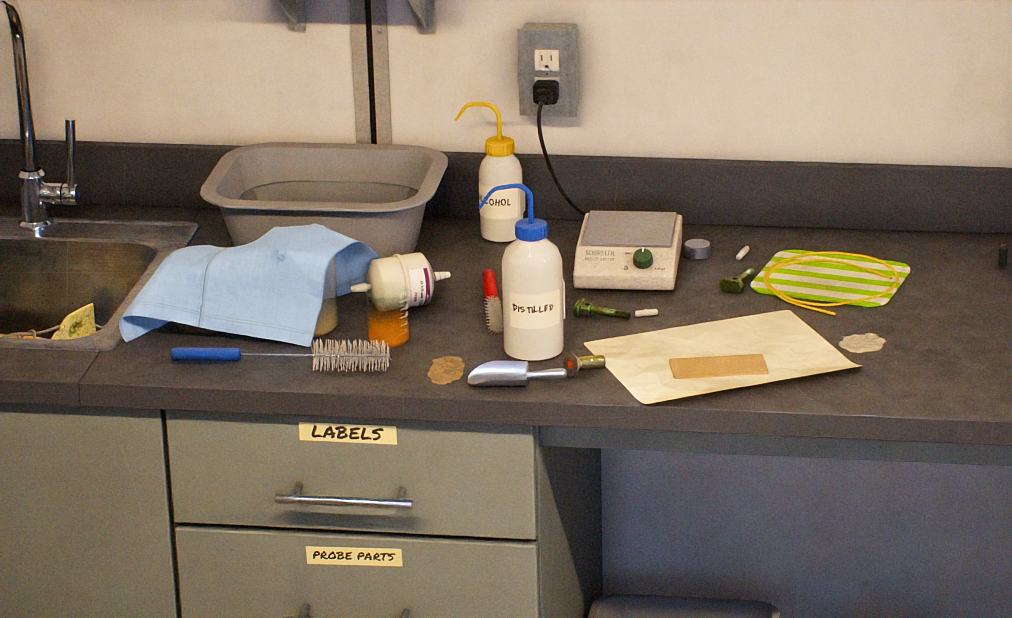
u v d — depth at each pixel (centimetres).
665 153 393.7
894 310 365.2
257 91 399.4
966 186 386.8
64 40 400.9
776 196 391.5
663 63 388.7
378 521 354.1
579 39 389.2
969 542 409.4
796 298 369.6
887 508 409.3
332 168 393.5
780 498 411.2
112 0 397.5
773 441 344.9
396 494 350.1
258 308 359.0
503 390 345.4
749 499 412.1
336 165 393.4
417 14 384.8
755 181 391.1
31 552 363.5
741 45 386.1
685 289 373.3
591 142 394.7
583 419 342.1
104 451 356.2
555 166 394.7
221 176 383.6
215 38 397.3
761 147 391.2
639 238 376.2
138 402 350.4
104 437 355.4
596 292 373.2
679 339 358.0
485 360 353.8
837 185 389.5
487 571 354.5
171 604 363.3
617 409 340.9
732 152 392.1
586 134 394.4
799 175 389.8
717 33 385.9
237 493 355.6
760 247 386.4
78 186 397.4
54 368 354.8
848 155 389.8
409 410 345.2
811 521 411.9
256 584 360.2
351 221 374.4
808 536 412.9
